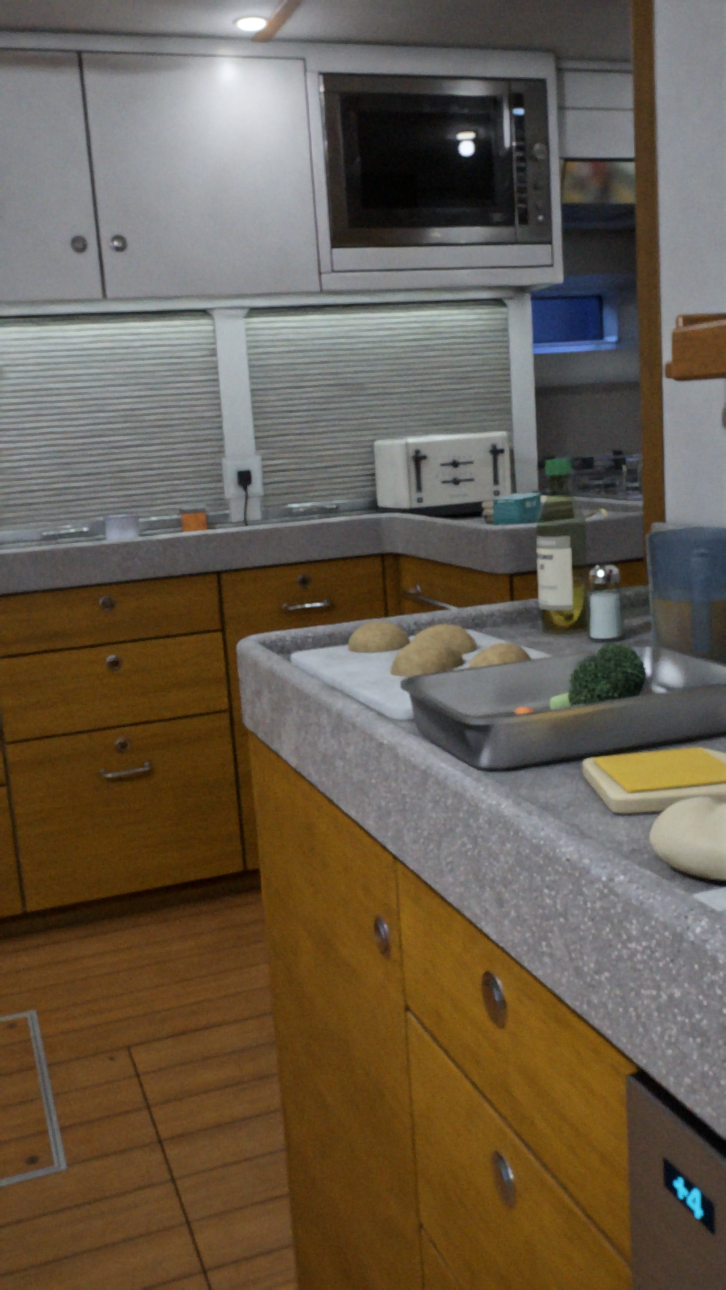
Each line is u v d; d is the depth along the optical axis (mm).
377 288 2937
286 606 2989
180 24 2615
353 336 3143
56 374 2906
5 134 2602
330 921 1193
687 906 574
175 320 2982
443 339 3231
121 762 2925
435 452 3038
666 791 797
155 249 2745
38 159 2632
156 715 2937
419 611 2985
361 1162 1198
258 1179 1933
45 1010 2556
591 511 3050
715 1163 566
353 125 2857
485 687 1069
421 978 960
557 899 680
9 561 2750
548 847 684
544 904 697
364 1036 1132
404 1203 1079
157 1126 2100
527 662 1080
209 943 2834
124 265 2727
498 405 3313
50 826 2890
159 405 3000
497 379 3300
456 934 876
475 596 2659
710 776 812
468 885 803
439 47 2898
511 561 2510
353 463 3196
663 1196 616
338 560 3036
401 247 2963
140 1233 1822
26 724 2834
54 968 2757
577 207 3275
